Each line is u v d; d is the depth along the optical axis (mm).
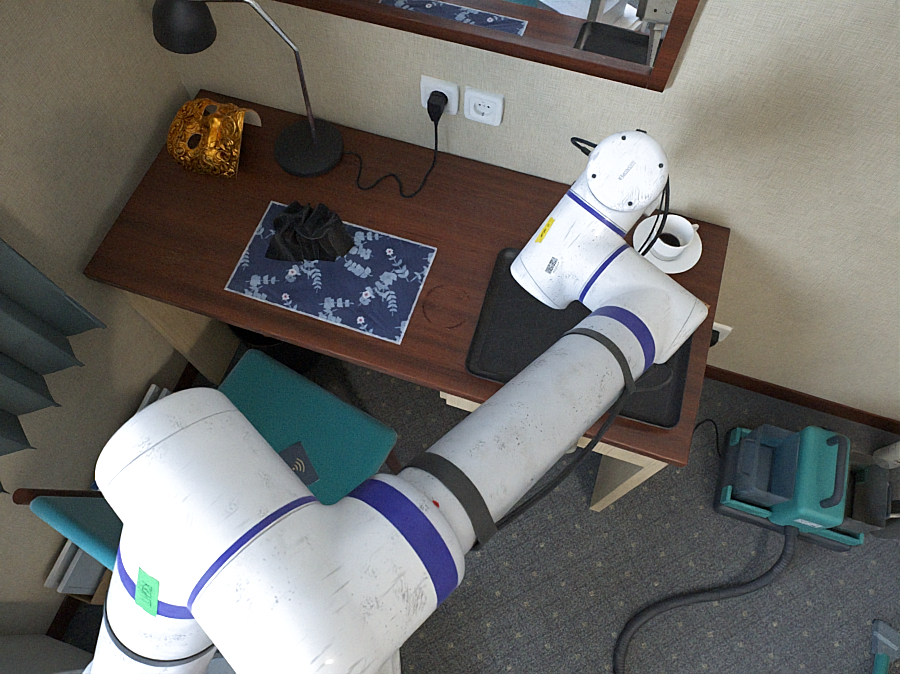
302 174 1436
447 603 1783
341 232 1360
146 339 1745
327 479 1459
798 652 1724
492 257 1362
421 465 592
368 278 1343
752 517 1799
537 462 632
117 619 614
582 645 1737
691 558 1825
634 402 1224
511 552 1837
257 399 1537
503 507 606
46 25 1149
